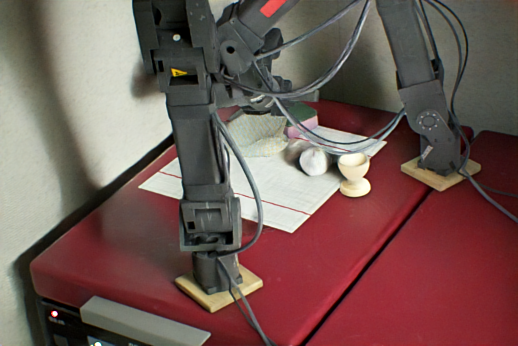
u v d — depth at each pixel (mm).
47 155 1734
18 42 1626
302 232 1659
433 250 1591
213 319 1507
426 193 1743
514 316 1451
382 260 1582
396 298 1506
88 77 1781
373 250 1614
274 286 1554
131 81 1881
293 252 1618
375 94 2087
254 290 1550
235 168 1831
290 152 1858
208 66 1329
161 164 1868
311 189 1755
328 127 1922
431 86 1652
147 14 1286
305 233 1657
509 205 1669
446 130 1681
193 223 1548
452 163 1729
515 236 1601
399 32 1616
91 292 1610
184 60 1323
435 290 1513
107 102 1836
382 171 1784
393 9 1595
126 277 1604
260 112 1806
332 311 1501
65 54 1721
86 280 1612
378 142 1687
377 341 1435
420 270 1554
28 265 1750
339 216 1686
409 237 1623
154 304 1552
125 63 1856
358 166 1699
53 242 1792
